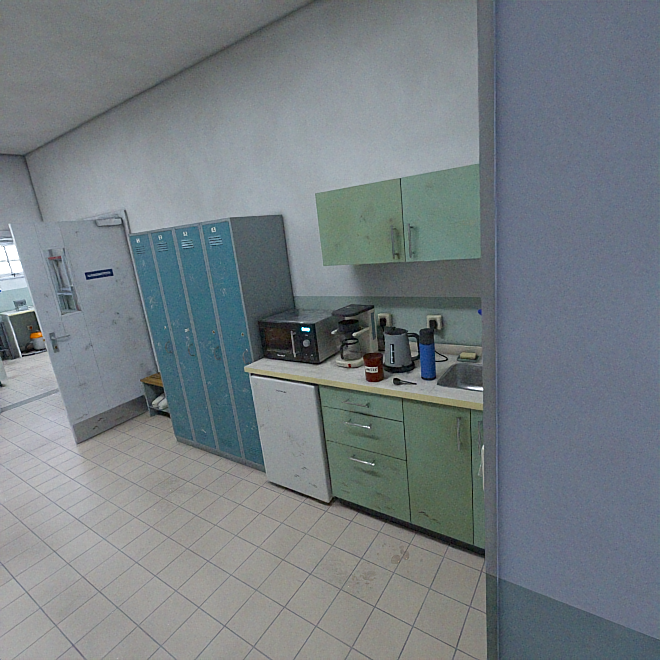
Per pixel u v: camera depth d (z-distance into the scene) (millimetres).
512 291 408
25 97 3122
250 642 1710
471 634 1639
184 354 3086
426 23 1973
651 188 326
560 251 375
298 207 2713
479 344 2258
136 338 4123
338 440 2279
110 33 2354
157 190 3529
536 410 427
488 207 400
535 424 431
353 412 2159
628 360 367
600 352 378
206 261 2641
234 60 2686
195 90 2957
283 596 1908
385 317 2505
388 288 2490
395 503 2163
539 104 354
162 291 3025
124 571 2168
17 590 2124
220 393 2954
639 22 305
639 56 310
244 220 2508
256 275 2619
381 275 2493
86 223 3669
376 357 2047
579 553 442
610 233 350
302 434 2420
